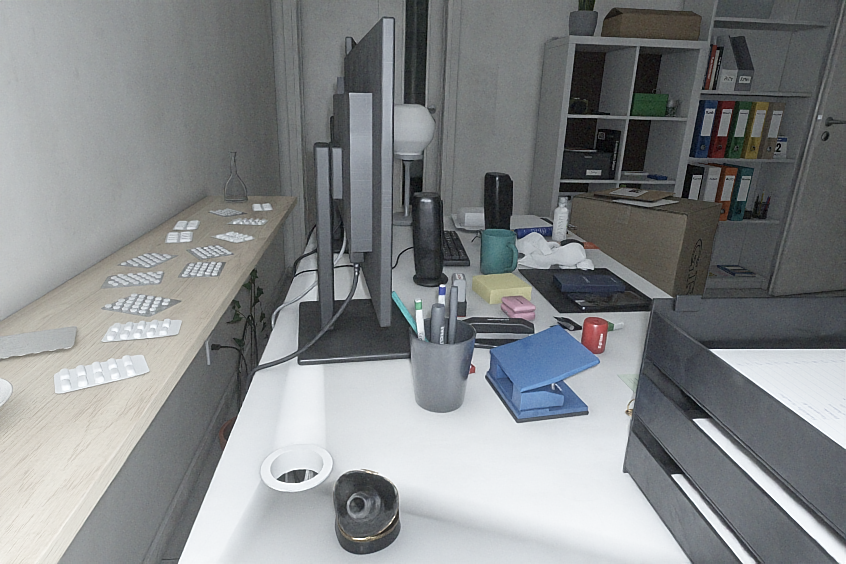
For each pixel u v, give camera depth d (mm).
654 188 3246
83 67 971
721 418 409
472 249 1417
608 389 735
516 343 737
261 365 755
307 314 929
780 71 3246
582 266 1239
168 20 1389
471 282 1156
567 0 3023
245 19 2278
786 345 534
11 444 487
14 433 503
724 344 527
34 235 826
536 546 470
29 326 731
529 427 643
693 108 2896
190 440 1552
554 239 1533
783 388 449
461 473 560
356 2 3021
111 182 1076
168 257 1050
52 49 875
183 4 1504
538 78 3145
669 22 2791
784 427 347
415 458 581
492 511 509
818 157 3019
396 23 3075
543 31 3064
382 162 549
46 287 857
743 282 3407
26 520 402
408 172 1666
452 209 3351
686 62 2918
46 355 653
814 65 3016
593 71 3154
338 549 461
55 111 883
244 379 2140
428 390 656
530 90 3163
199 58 1647
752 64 2985
